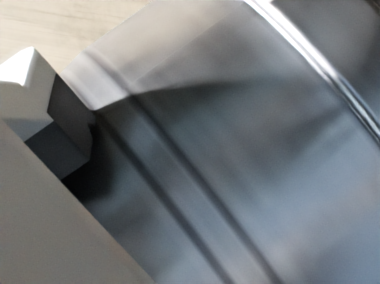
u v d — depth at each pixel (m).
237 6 0.169
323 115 0.157
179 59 0.166
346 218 0.156
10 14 0.290
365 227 0.156
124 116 0.163
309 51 0.159
